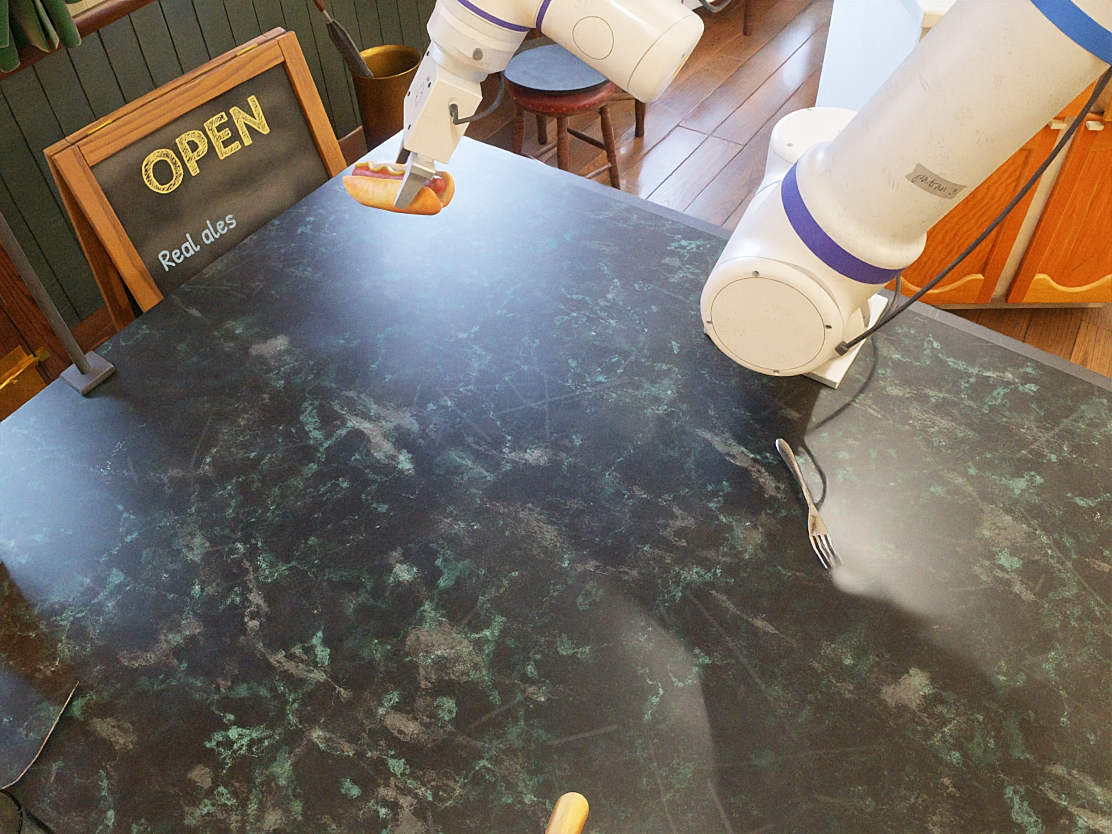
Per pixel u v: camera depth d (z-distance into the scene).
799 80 3.257
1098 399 1.085
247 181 1.661
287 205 1.749
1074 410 1.073
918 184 0.724
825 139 0.967
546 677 0.856
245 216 1.680
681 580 0.927
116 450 1.068
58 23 1.690
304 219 1.391
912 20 1.693
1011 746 0.787
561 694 0.843
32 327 2.048
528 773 0.791
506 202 1.404
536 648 0.877
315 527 0.984
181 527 0.986
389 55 2.502
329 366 1.159
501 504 1.000
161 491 1.023
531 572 0.938
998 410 1.077
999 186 1.933
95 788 0.778
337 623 0.900
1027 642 0.860
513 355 1.164
